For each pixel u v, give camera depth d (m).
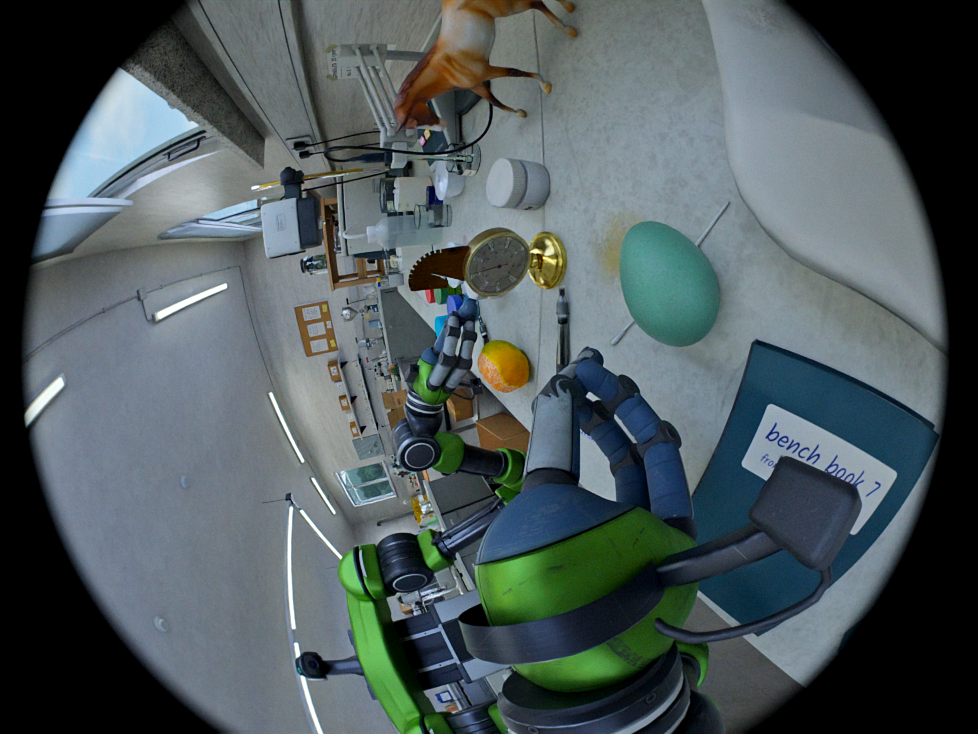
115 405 0.559
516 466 0.509
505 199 0.244
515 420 2.422
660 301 0.118
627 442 0.131
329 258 1.401
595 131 0.170
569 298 0.262
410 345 4.081
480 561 0.065
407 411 0.399
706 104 0.083
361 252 0.960
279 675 0.687
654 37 0.079
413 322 3.968
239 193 0.968
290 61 0.221
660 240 0.114
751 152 0.054
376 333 4.484
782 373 0.087
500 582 0.055
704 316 0.110
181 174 0.437
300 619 1.634
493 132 0.301
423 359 0.388
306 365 4.083
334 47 0.255
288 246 0.631
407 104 0.170
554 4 0.119
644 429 0.116
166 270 1.200
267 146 0.604
